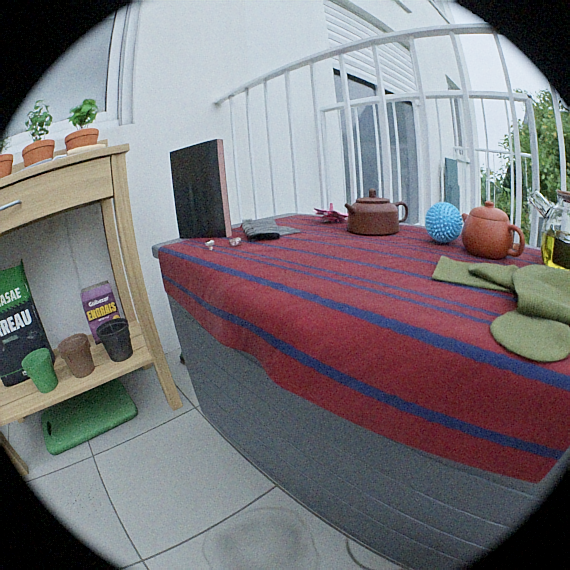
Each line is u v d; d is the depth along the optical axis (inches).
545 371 5.44
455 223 16.42
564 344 5.71
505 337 6.93
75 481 20.38
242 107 45.67
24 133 23.85
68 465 22.25
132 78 32.01
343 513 16.36
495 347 6.84
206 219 24.14
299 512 20.52
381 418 8.93
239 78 43.23
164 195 40.99
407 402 8.30
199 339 23.56
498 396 6.32
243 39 40.50
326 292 11.57
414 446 8.31
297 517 20.01
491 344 6.99
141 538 16.18
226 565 15.03
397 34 18.33
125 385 38.26
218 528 18.73
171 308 27.35
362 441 12.46
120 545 14.70
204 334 22.28
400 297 10.71
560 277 8.48
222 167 22.35
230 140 46.16
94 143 26.54
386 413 8.80
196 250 20.61
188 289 19.19
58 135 28.04
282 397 16.45
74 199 21.01
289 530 18.71
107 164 22.44
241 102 45.20
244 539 17.78
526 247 16.54
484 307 9.20
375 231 20.39
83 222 33.00
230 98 38.98
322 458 15.61
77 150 21.01
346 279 12.88
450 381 7.38
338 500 16.14
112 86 31.72
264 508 21.06
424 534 10.91
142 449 27.11
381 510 13.07
